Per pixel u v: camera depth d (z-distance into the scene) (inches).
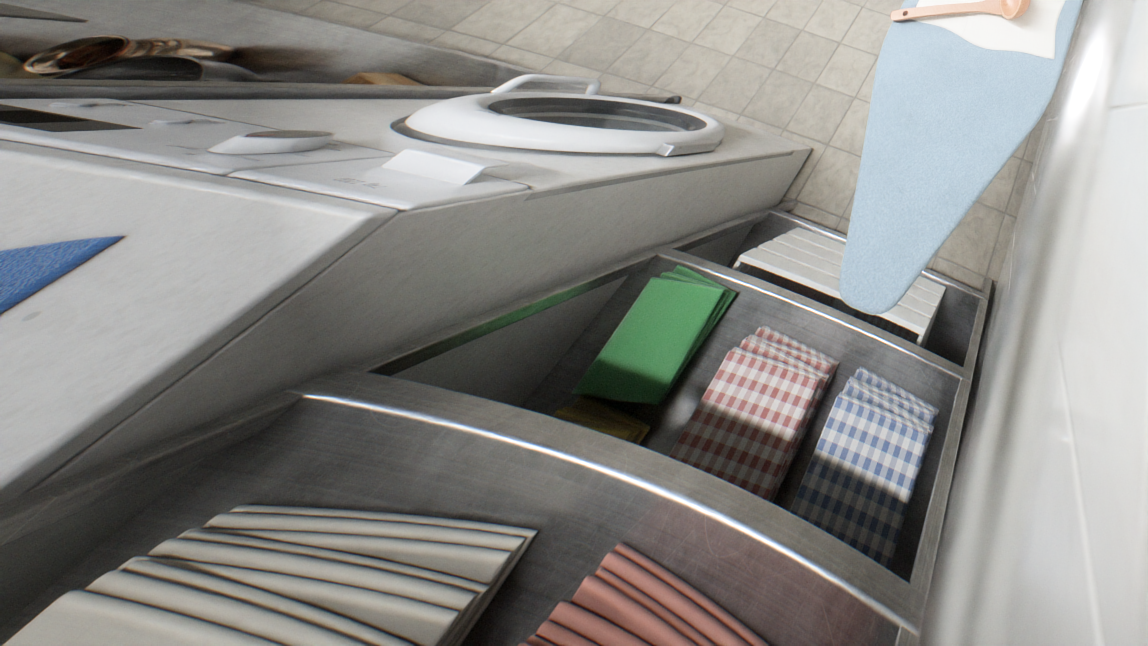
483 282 24.74
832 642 16.82
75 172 21.24
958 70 22.30
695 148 35.59
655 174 30.99
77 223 20.48
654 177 31.02
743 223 39.94
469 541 17.74
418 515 18.42
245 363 19.83
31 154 21.73
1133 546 5.11
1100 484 6.28
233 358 19.55
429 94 35.30
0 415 18.27
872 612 17.01
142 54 45.44
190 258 19.83
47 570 19.19
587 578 16.83
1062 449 8.28
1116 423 6.20
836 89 54.83
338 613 16.64
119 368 18.57
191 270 19.66
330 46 48.88
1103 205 10.26
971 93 21.71
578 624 16.23
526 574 17.72
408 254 21.80
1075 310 10.01
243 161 22.80
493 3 59.63
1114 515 5.69
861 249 18.34
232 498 19.03
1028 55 22.85
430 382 25.02
